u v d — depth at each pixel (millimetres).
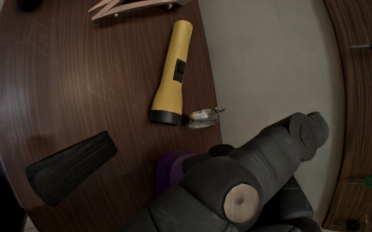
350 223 111
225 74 287
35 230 518
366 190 109
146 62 202
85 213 142
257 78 242
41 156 115
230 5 237
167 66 200
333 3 106
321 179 182
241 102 276
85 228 137
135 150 193
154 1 169
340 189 145
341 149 155
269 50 213
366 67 100
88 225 141
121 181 178
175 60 199
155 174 212
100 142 154
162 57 219
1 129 81
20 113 99
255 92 251
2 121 82
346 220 128
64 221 121
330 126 166
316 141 55
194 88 260
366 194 107
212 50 295
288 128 53
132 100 191
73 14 129
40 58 111
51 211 112
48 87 122
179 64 195
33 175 102
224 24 259
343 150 144
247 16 221
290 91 205
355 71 114
